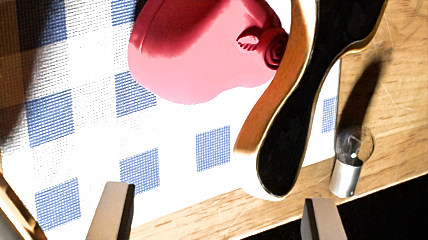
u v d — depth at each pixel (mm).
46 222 374
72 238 387
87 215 388
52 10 340
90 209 388
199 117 411
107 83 370
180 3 346
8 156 350
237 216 455
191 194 425
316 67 361
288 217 483
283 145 348
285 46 362
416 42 502
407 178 547
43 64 346
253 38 354
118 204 227
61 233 382
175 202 420
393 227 1939
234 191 447
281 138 345
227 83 358
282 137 346
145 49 352
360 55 473
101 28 358
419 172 553
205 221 441
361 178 515
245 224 462
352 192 486
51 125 359
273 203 470
